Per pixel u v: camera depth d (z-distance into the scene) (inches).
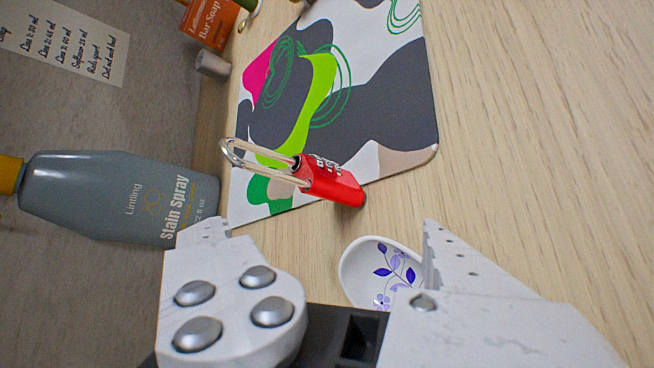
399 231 7.80
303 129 11.56
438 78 8.03
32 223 13.86
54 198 11.69
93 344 13.95
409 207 7.76
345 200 8.33
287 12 15.01
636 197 4.90
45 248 13.89
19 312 12.73
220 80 18.56
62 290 13.83
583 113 5.65
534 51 6.51
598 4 5.88
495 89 6.91
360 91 9.83
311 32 12.76
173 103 20.33
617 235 4.96
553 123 5.95
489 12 7.44
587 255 5.16
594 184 5.31
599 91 5.56
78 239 14.78
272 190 12.09
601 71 5.61
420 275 6.31
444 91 7.82
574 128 5.70
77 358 13.46
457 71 7.69
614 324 4.75
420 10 8.95
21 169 11.31
